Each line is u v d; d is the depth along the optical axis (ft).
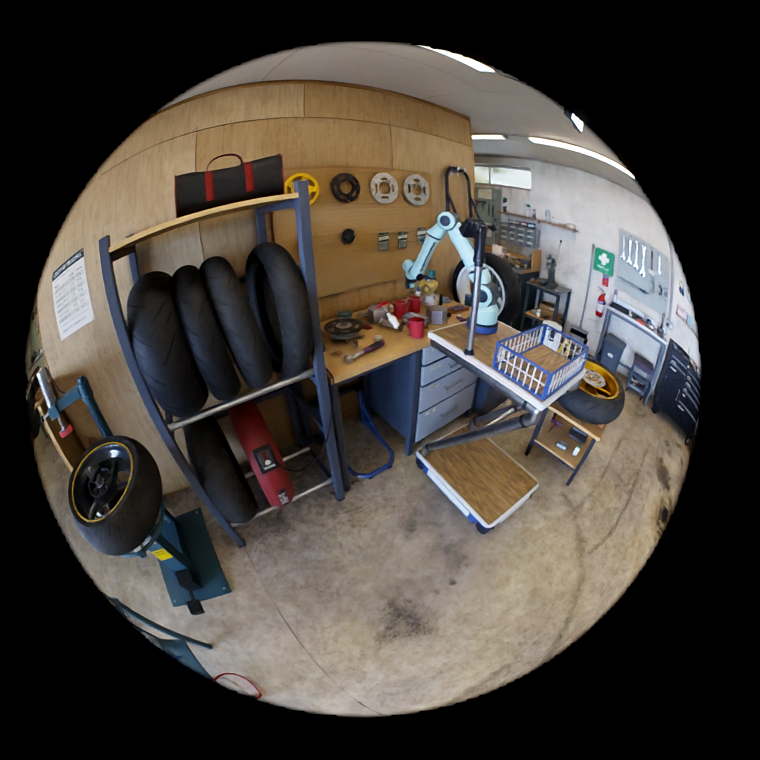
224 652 2.614
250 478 6.217
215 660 2.342
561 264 9.997
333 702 1.911
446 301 6.691
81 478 2.437
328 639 3.236
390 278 6.449
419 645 3.056
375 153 4.753
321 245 5.185
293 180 4.229
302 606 3.781
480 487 5.241
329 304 5.968
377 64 2.432
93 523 1.824
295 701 1.798
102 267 1.807
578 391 4.526
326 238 5.168
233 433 5.980
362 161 4.727
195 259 4.032
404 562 4.513
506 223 11.032
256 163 2.655
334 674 2.582
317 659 2.856
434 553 4.608
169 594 3.394
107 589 2.536
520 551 4.300
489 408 7.636
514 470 5.469
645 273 6.188
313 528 5.191
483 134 6.579
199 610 3.008
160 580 3.628
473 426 6.478
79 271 2.610
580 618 2.361
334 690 2.230
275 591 3.995
